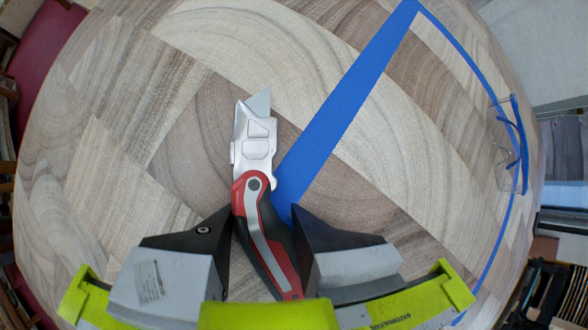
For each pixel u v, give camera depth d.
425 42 0.164
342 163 0.143
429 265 0.158
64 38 0.566
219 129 0.130
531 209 0.229
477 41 0.192
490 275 0.187
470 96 0.175
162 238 0.070
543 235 0.522
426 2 0.172
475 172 0.171
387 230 0.149
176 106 0.125
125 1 0.110
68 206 0.102
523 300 0.373
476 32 0.196
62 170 0.101
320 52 0.143
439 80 0.164
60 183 0.100
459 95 0.170
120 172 0.116
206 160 0.129
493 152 0.182
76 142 0.106
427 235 0.156
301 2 0.142
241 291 0.130
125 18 0.113
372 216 0.147
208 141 0.129
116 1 0.107
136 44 0.117
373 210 0.147
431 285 0.064
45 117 0.092
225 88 0.131
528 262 0.570
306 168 0.139
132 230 0.117
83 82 0.106
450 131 0.164
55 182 0.098
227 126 0.131
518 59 0.249
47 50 0.506
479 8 0.241
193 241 0.073
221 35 0.131
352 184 0.144
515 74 0.229
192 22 0.126
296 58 0.140
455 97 0.168
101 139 0.113
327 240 0.083
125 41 0.115
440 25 0.173
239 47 0.133
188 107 0.127
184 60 0.126
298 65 0.140
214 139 0.130
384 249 0.074
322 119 0.141
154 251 0.060
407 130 0.154
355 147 0.145
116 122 0.116
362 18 0.151
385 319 0.053
